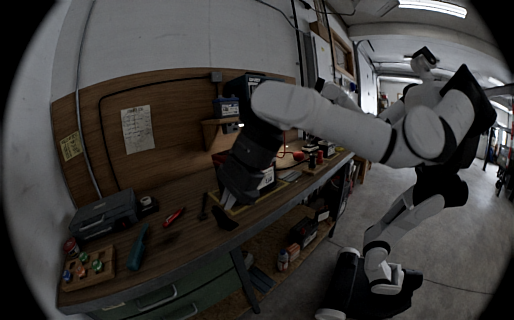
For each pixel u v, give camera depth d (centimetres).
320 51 121.1
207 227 39.1
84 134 34.0
